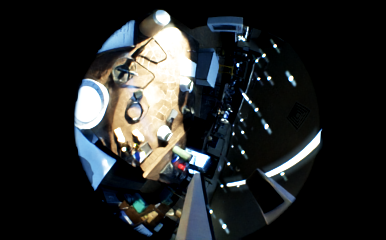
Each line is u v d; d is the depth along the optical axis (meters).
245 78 4.811
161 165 0.433
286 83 0.657
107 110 0.117
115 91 0.126
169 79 0.358
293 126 0.511
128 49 0.078
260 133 1.763
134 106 0.233
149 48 0.147
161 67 0.266
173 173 0.661
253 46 1.697
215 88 2.066
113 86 0.110
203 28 0.824
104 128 0.114
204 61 0.634
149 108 0.320
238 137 4.058
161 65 0.259
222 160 4.428
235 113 7.197
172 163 0.603
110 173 0.361
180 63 0.360
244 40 1.668
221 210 1.141
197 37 0.958
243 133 3.431
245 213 0.458
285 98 0.773
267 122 1.509
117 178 0.466
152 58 0.194
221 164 4.181
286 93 0.719
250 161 1.689
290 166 0.192
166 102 0.422
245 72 4.487
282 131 0.809
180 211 1.233
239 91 5.856
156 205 0.923
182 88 0.484
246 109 4.159
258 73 2.569
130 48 0.079
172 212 1.197
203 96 3.081
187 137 0.738
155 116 0.380
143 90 0.246
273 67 1.073
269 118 1.438
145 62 0.179
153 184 1.572
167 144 0.517
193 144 0.962
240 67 4.432
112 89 0.111
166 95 0.397
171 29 0.137
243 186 1.258
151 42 0.131
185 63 0.396
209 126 0.735
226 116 7.914
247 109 3.936
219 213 1.065
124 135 0.215
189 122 0.768
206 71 0.669
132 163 0.271
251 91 3.722
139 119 0.281
